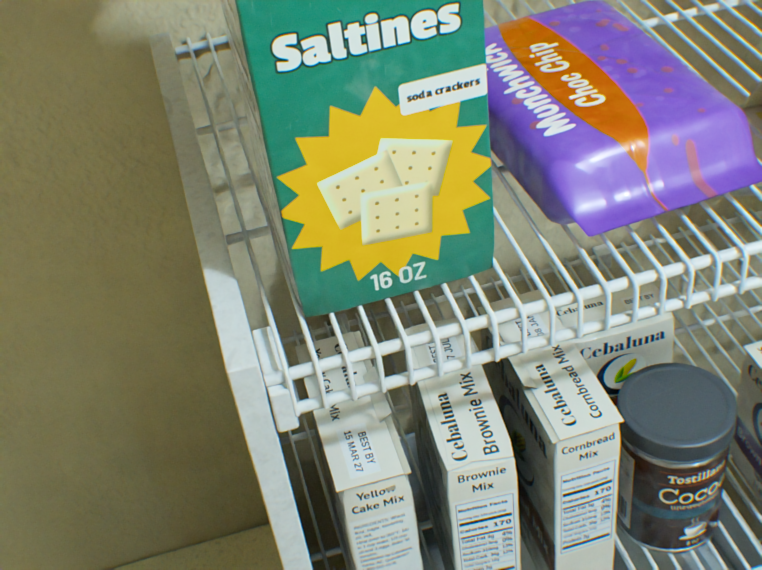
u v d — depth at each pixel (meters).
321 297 0.563
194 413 1.102
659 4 0.938
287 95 0.483
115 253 0.955
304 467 1.197
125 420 1.084
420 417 0.747
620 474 0.802
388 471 0.665
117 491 1.145
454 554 0.716
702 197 0.574
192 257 0.979
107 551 1.201
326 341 0.761
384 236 0.547
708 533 0.813
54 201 0.906
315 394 0.723
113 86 0.855
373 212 0.536
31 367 1.011
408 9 0.471
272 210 0.576
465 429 0.684
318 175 0.514
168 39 0.813
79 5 0.807
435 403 0.704
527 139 0.598
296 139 0.498
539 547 0.786
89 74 0.843
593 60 0.643
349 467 0.672
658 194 0.579
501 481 0.673
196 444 1.131
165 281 0.988
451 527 0.698
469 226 0.558
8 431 1.053
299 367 0.549
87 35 0.823
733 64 0.999
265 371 0.559
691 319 1.208
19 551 1.164
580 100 0.611
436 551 1.162
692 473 0.753
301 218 0.527
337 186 0.520
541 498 0.739
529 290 1.115
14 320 0.972
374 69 0.485
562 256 1.097
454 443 0.676
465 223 0.556
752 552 1.034
